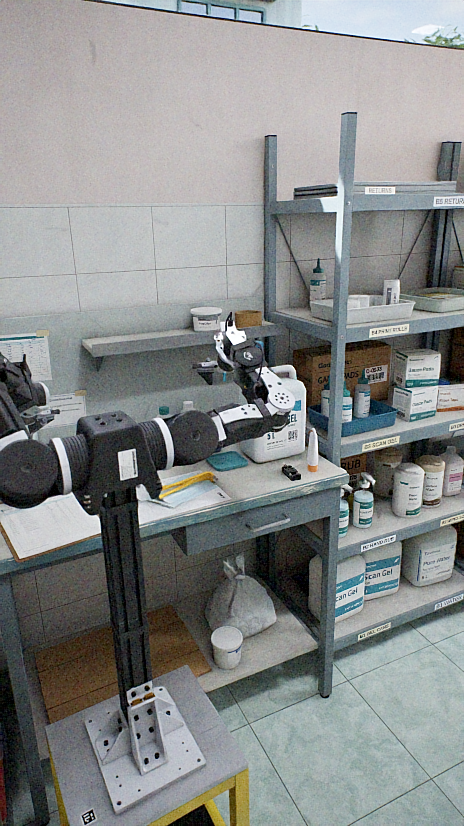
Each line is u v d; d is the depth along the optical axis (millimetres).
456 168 2097
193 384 1913
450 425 1904
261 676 2016
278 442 1703
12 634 1333
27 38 1443
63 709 1654
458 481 2176
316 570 2024
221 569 2232
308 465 1647
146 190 1677
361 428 1809
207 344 1891
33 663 1841
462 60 2022
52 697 1696
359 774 1664
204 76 1654
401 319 1725
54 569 1912
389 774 1663
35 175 1539
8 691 1965
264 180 1829
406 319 1723
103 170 1609
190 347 1867
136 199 1672
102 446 951
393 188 1604
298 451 1748
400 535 1961
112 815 1101
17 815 1579
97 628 1987
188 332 1772
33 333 1636
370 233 2068
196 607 2080
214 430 1071
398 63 1915
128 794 1128
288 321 1829
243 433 1126
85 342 1658
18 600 1889
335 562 1742
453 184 1704
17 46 1439
